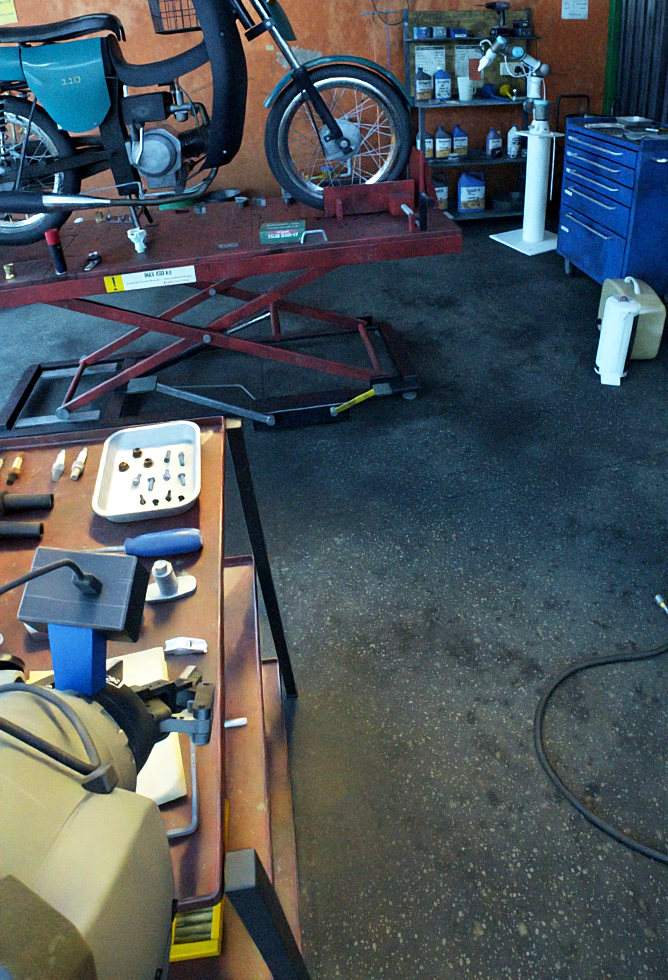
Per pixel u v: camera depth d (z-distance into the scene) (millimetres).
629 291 2319
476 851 907
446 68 3735
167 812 394
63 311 3262
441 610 1403
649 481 1732
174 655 525
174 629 552
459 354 2539
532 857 891
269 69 3628
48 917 125
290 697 1213
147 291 3430
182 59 1801
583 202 2833
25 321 3177
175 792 401
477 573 1498
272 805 911
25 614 293
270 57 3593
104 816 162
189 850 370
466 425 2089
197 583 606
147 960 139
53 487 755
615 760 1018
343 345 2683
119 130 1892
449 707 1165
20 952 115
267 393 2369
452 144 3872
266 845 599
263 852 592
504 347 2564
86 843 151
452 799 990
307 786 1033
